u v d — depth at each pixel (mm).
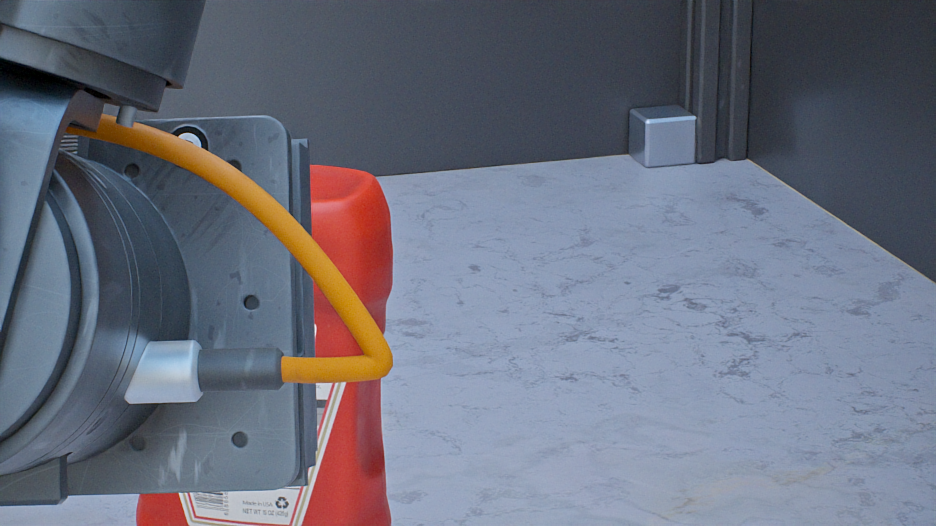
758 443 1016
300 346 519
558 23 1371
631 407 1052
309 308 529
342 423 784
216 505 798
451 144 1374
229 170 454
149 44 411
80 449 466
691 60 1389
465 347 1119
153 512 807
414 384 1077
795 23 1322
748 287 1196
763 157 1377
